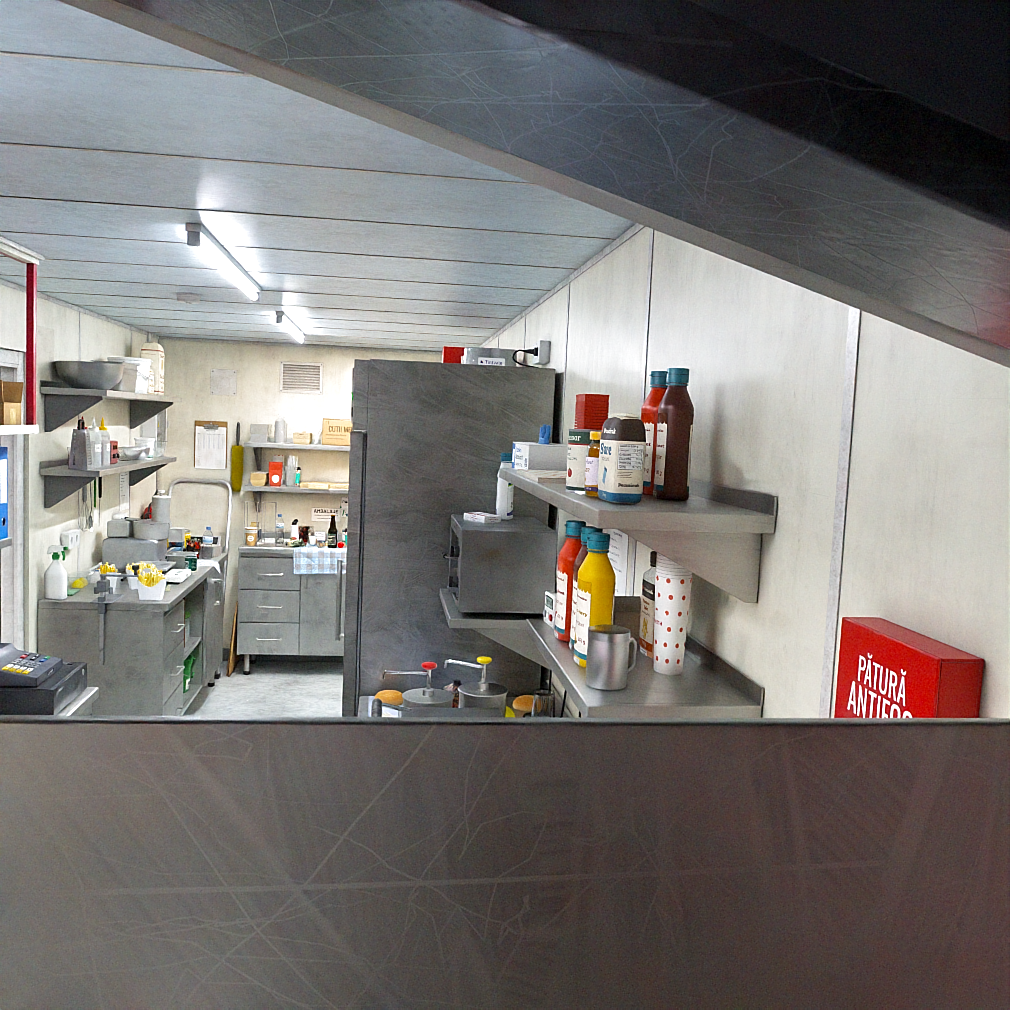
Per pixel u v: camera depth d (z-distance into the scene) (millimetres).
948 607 993
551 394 3206
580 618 1650
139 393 4937
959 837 210
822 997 209
